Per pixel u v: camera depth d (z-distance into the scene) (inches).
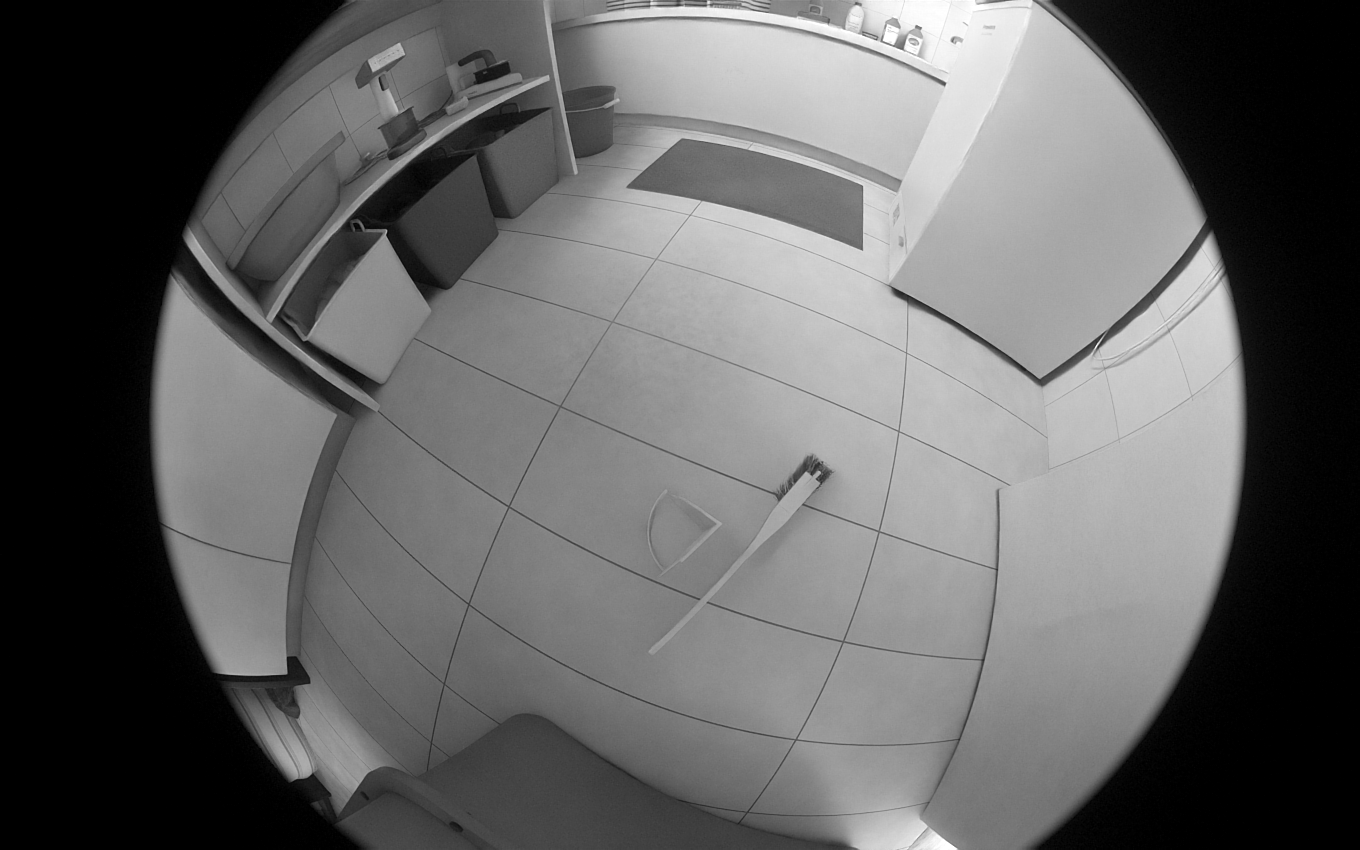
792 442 22.01
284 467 11.62
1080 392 18.85
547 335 24.45
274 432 10.40
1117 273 9.65
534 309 25.41
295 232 8.27
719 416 22.49
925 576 18.66
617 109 37.65
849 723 14.76
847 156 34.33
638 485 20.60
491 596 17.30
